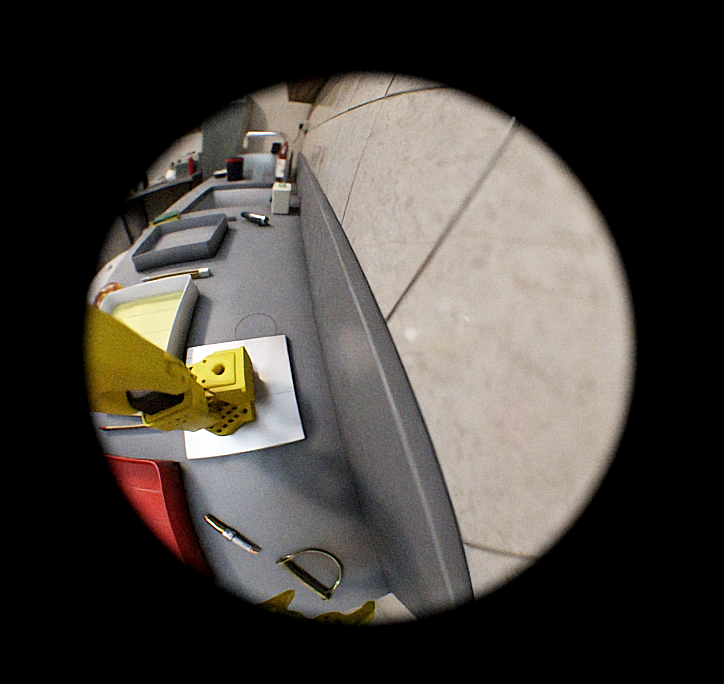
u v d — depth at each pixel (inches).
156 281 7.37
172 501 3.48
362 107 3.69
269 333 10.42
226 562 3.42
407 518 3.31
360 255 5.84
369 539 6.20
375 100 2.95
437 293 3.05
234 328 9.79
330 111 7.51
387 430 4.01
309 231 12.20
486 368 2.30
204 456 5.66
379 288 4.94
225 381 5.37
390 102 2.42
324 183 9.76
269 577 3.71
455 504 2.73
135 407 2.32
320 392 9.62
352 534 6.19
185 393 3.78
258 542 4.73
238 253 13.18
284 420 7.84
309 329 11.48
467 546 2.16
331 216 7.95
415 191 2.98
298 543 5.30
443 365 3.10
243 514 5.28
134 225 30.98
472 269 2.31
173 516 3.02
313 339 11.20
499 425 2.08
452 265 2.63
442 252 2.77
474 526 2.17
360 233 5.63
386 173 3.69
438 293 3.02
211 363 5.46
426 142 2.22
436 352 3.24
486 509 2.04
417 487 3.01
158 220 10.93
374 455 4.86
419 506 2.90
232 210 17.08
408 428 3.58
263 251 14.19
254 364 8.69
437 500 2.88
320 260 8.99
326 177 9.22
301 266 14.49
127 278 7.83
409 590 2.93
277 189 15.95
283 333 10.74
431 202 2.69
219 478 5.76
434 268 3.01
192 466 5.47
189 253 10.42
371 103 3.16
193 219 11.93
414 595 2.61
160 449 5.04
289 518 5.90
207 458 6.00
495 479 2.02
